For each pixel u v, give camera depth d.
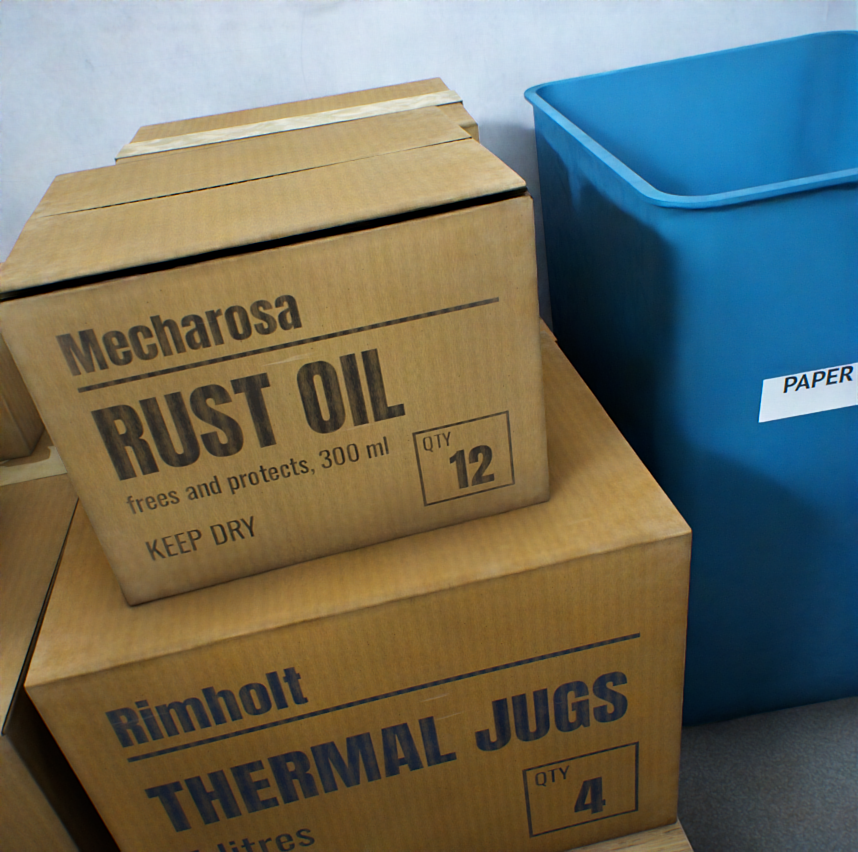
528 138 0.940
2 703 0.476
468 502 0.496
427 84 0.785
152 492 0.445
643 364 0.655
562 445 0.559
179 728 0.484
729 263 0.560
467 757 0.549
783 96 0.899
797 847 0.755
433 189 0.408
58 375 0.399
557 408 0.597
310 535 0.483
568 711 0.543
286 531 0.478
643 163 0.916
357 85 0.881
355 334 0.422
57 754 0.518
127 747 0.485
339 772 0.533
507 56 0.890
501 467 0.487
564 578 0.477
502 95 0.911
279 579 0.485
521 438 0.479
